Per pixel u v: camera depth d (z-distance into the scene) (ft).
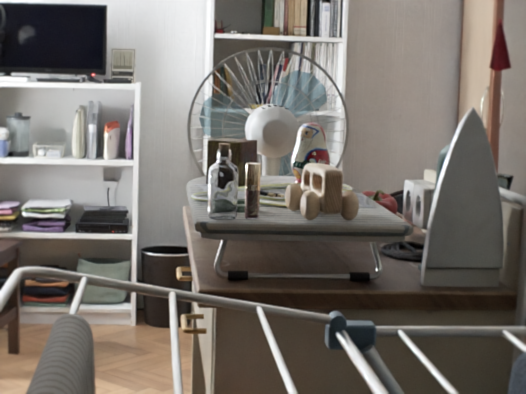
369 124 15.837
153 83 15.445
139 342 13.937
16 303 13.043
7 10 14.437
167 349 13.645
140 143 15.536
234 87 15.478
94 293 14.881
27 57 14.544
